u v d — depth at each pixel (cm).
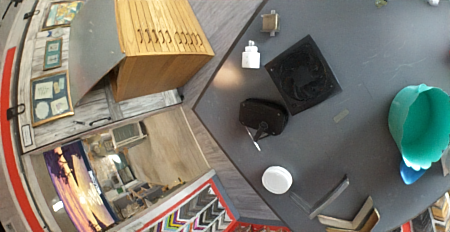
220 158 201.0
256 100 48.8
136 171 618.6
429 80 15.4
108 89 142.7
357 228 33.8
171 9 136.4
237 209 210.5
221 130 64.3
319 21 32.8
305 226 48.9
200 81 188.4
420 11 11.6
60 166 70.9
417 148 18.2
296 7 35.3
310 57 31.4
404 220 19.4
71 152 84.5
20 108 48.8
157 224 126.7
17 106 44.9
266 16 38.7
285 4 36.8
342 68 32.6
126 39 88.9
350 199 36.0
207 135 205.1
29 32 54.9
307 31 35.7
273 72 36.7
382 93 26.8
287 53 33.2
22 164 38.3
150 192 337.6
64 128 92.2
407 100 17.4
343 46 30.9
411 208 18.3
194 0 163.2
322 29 33.1
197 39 148.2
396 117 21.0
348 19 27.8
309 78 31.5
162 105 191.1
